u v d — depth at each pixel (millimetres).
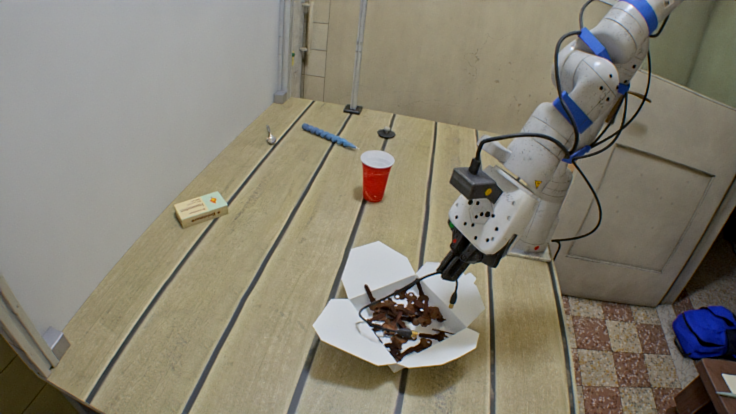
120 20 589
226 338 626
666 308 1717
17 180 440
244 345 620
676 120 1226
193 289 703
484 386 594
